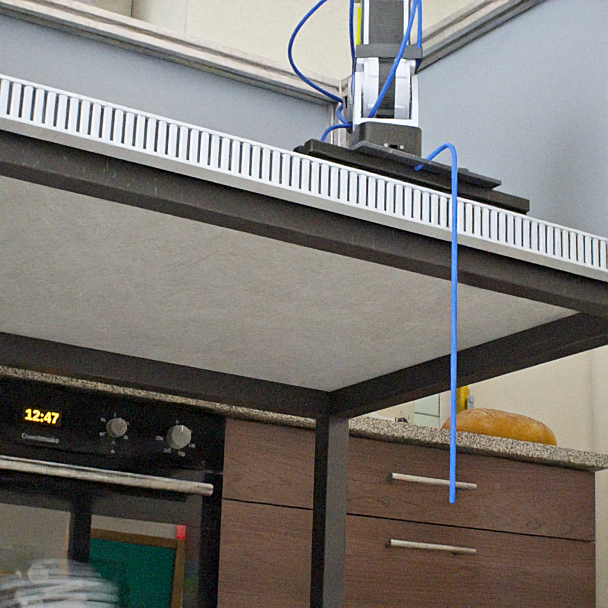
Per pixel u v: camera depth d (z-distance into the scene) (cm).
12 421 253.6
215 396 246.8
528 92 235.3
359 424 287.7
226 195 162.6
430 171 179.5
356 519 287.0
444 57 256.9
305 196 164.0
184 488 260.5
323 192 164.7
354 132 186.8
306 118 276.1
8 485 250.6
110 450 261.5
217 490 270.3
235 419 278.7
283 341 228.4
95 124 151.1
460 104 250.4
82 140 150.7
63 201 172.5
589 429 398.8
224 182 160.8
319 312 212.7
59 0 248.6
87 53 254.0
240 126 267.7
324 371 245.6
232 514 273.9
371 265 191.4
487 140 242.3
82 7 250.7
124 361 239.0
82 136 149.9
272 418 279.6
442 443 297.0
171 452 267.4
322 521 253.5
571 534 312.8
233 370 247.1
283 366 243.3
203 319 218.2
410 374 239.7
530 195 230.4
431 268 177.9
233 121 267.1
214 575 266.1
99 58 255.0
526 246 179.3
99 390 262.6
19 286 205.5
